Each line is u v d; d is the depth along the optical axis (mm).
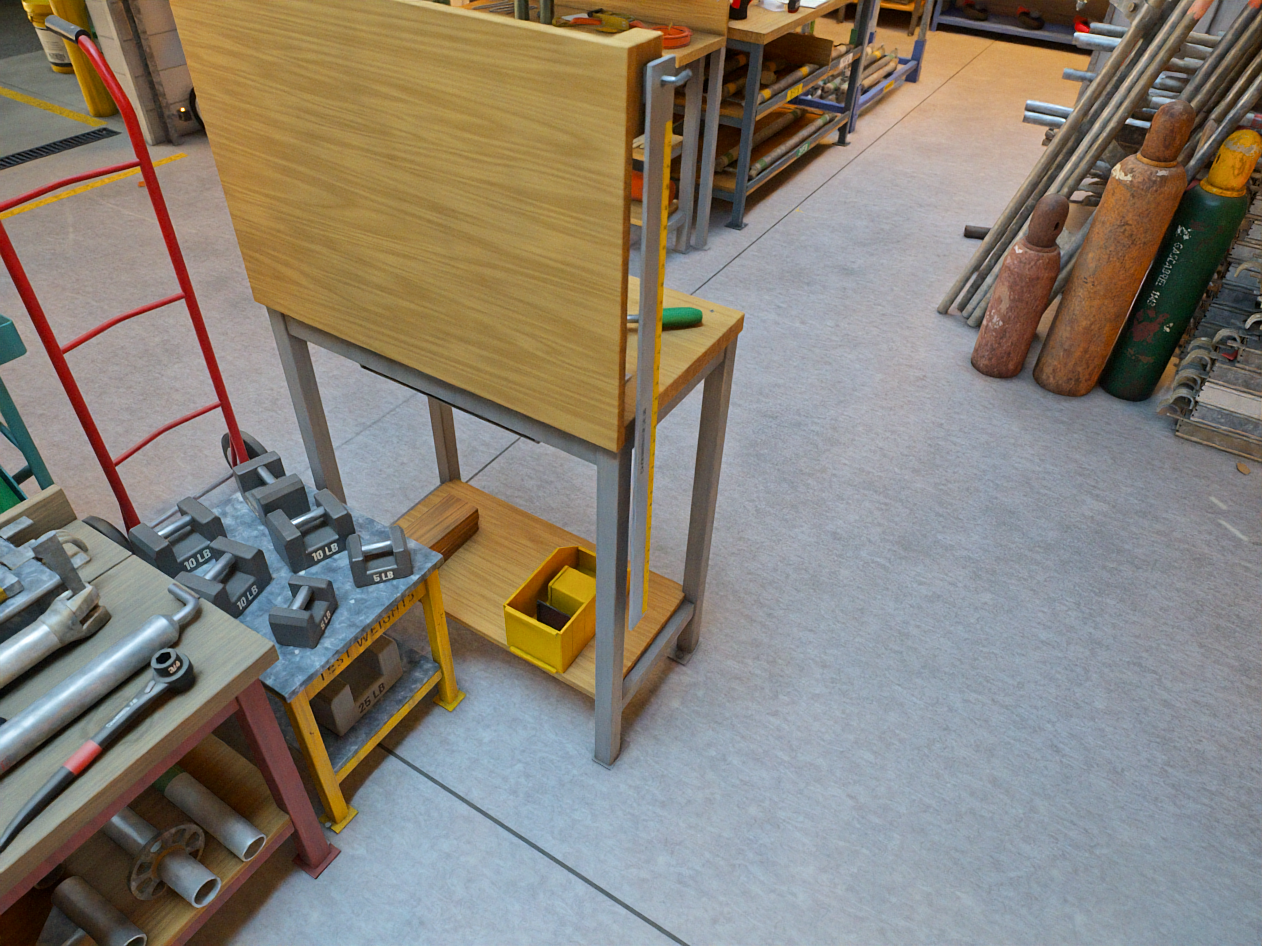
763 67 3945
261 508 1621
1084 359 2806
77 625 1218
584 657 1770
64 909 1329
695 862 1656
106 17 4026
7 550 1283
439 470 2170
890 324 3234
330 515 1585
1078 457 2655
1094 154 2711
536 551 1996
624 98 912
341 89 1125
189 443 2568
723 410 1579
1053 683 2003
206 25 1195
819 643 2071
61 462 2484
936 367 3018
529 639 1728
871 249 3715
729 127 4398
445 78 1024
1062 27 6474
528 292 1145
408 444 2598
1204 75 2505
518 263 1126
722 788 1775
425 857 1646
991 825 1732
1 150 4246
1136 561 2318
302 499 1672
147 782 1179
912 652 2059
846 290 3426
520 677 1968
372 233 1248
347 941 1528
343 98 1132
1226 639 2121
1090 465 2626
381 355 1436
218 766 1559
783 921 1578
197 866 1337
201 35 1212
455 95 1030
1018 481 2557
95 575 1343
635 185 3465
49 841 1038
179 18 1217
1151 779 1822
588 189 1002
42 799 1046
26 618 1224
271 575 1581
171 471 2470
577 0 3321
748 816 1730
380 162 1160
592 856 1658
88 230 3614
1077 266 2707
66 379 1760
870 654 2050
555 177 1018
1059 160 2861
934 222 3950
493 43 962
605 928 1559
